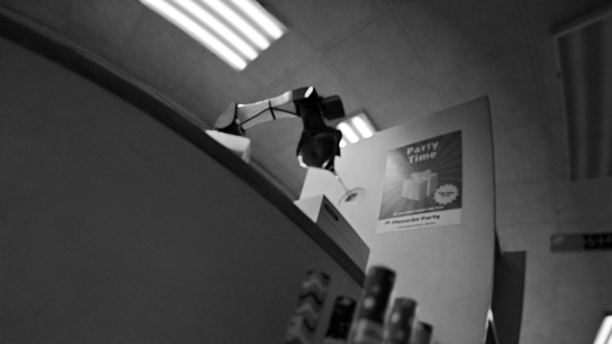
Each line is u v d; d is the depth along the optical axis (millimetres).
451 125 720
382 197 932
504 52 920
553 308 2520
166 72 2233
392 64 1389
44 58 314
